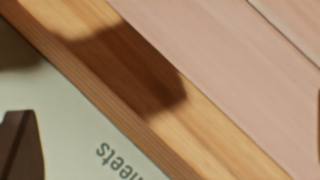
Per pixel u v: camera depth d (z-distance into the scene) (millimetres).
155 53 277
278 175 274
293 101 546
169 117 274
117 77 275
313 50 553
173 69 277
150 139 297
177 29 548
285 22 554
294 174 538
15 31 366
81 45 276
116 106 297
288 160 540
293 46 557
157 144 292
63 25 276
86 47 276
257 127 542
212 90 543
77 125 363
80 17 277
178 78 276
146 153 359
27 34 344
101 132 364
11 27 366
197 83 543
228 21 551
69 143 362
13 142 174
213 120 275
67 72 341
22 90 362
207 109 275
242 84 545
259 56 549
